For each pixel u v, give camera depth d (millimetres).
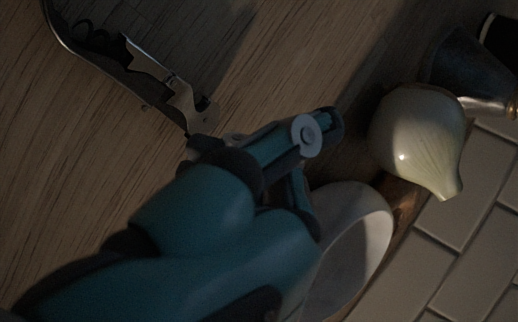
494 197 510
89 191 200
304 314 327
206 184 84
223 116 250
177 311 62
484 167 532
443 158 320
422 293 494
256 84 259
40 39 157
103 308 56
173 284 65
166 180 235
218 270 73
